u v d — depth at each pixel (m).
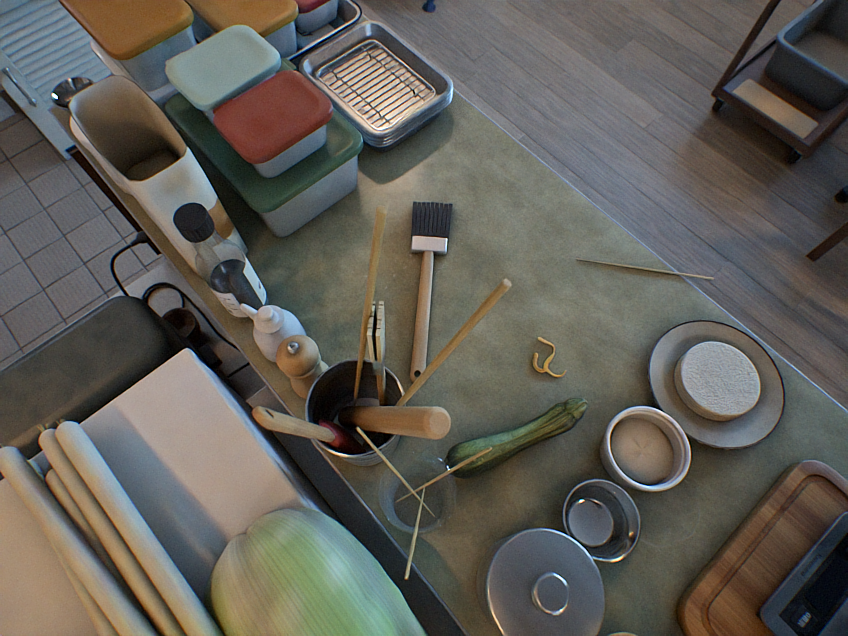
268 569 0.464
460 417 0.646
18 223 1.939
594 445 0.632
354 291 0.713
